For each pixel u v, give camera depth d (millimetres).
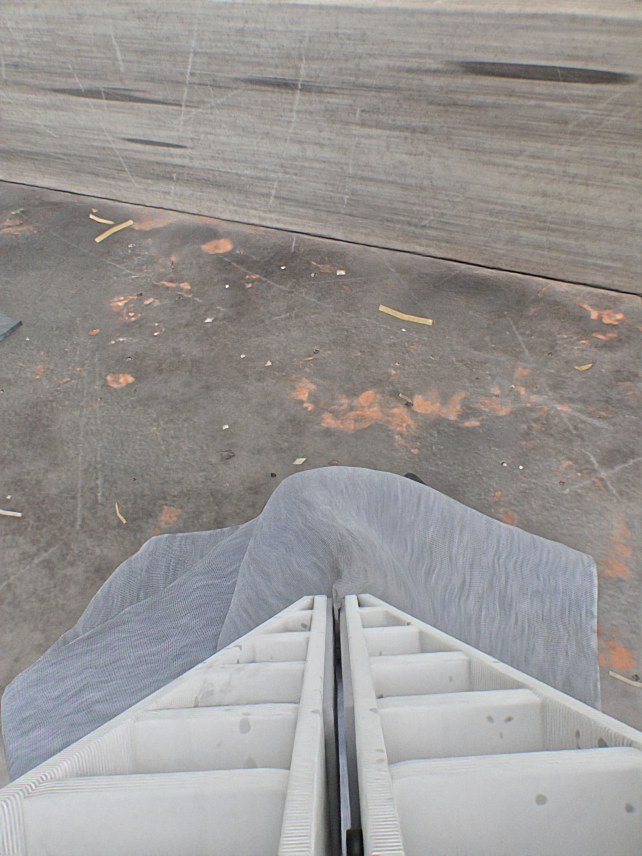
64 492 202
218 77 278
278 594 133
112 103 311
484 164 253
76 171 351
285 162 291
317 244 306
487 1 220
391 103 253
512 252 271
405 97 249
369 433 213
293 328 258
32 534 191
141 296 282
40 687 137
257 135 288
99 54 297
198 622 150
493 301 264
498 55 226
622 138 226
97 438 219
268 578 137
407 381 231
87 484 204
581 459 200
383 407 222
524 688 63
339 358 243
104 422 224
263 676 74
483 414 217
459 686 74
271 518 150
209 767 60
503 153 247
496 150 247
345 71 253
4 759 145
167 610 150
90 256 311
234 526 180
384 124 260
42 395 237
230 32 263
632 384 223
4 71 328
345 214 295
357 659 75
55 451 215
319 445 211
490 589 162
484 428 212
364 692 64
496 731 60
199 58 276
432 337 249
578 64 217
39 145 351
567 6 210
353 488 159
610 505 186
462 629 154
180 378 240
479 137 247
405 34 235
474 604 159
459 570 162
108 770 56
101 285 291
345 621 98
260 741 60
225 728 60
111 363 249
